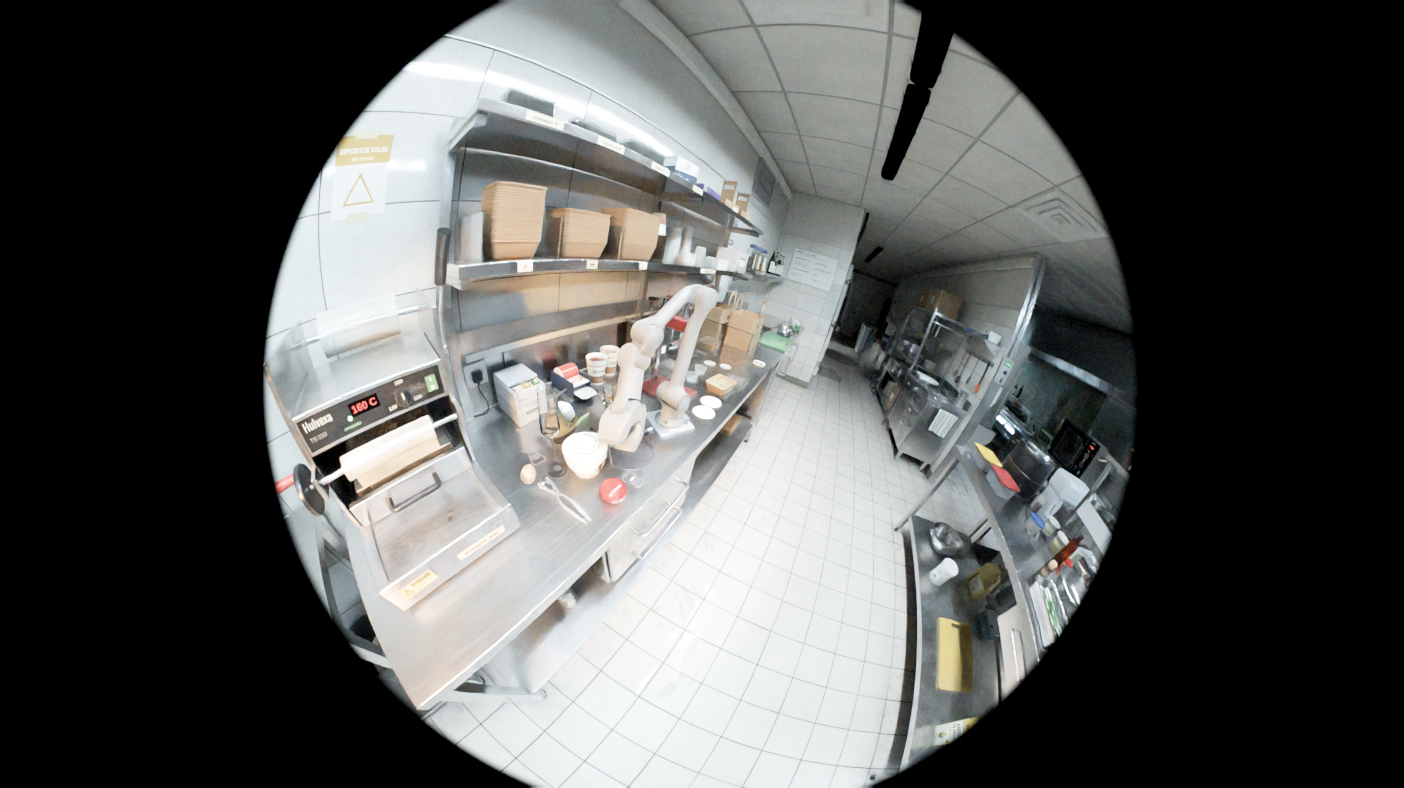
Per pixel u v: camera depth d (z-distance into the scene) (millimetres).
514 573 377
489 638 246
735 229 1790
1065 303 1268
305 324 170
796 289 3430
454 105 257
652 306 1253
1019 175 553
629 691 633
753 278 2937
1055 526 527
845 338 8947
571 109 539
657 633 912
